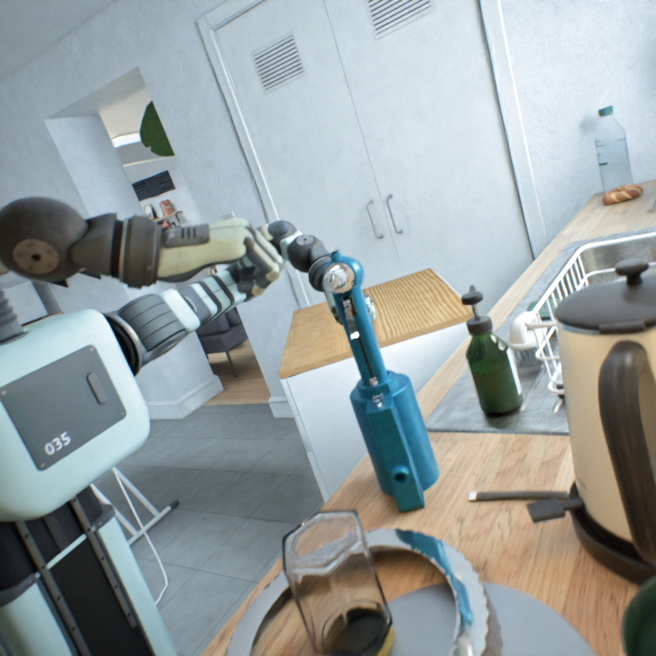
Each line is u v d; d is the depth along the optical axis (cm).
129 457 364.8
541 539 56.2
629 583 49.1
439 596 53.4
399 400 66.1
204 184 304.1
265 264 52.8
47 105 343.1
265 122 268.6
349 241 269.9
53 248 46.7
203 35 266.1
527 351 93.8
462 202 233.6
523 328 92.6
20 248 46.1
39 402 79.0
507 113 210.6
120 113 522.7
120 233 49.0
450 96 220.2
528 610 49.2
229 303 115.9
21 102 353.8
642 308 43.9
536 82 203.7
